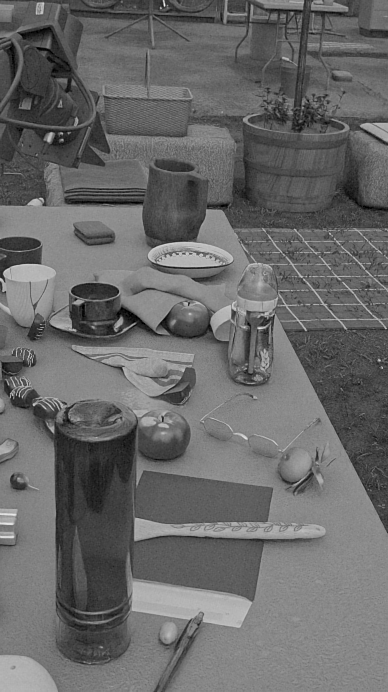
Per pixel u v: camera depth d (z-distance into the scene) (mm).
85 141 1206
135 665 922
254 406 1424
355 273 4135
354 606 1019
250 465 1270
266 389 1478
